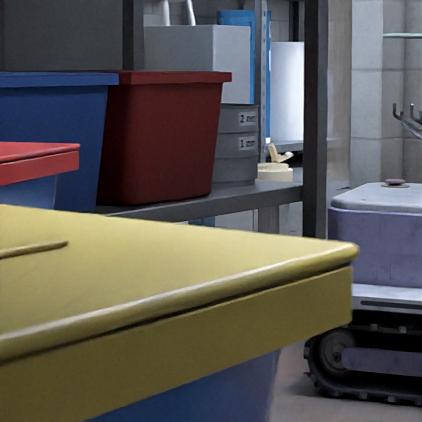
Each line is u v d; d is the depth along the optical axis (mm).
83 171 1898
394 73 3803
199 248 392
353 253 400
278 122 5352
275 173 2638
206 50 4718
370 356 1645
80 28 2632
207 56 4717
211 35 4696
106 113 2007
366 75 3776
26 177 1115
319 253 385
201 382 342
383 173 3787
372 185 1937
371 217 1709
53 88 1816
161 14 4948
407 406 1625
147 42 4916
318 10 2326
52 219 462
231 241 407
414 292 1661
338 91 6034
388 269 1707
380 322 1633
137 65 2662
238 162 2340
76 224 448
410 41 3830
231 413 360
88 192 1914
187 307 324
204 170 2156
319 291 383
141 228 438
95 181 1925
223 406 355
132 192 2011
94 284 328
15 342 269
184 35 4785
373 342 1734
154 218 2023
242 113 2335
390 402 1637
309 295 378
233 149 2331
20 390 271
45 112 1810
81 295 313
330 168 5233
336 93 5966
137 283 330
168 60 4850
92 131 1901
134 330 305
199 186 2151
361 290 1676
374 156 3781
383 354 1638
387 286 1706
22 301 304
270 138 5366
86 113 1883
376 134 3770
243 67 4861
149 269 352
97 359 293
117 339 299
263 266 359
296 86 5364
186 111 2088
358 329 1644
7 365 268
